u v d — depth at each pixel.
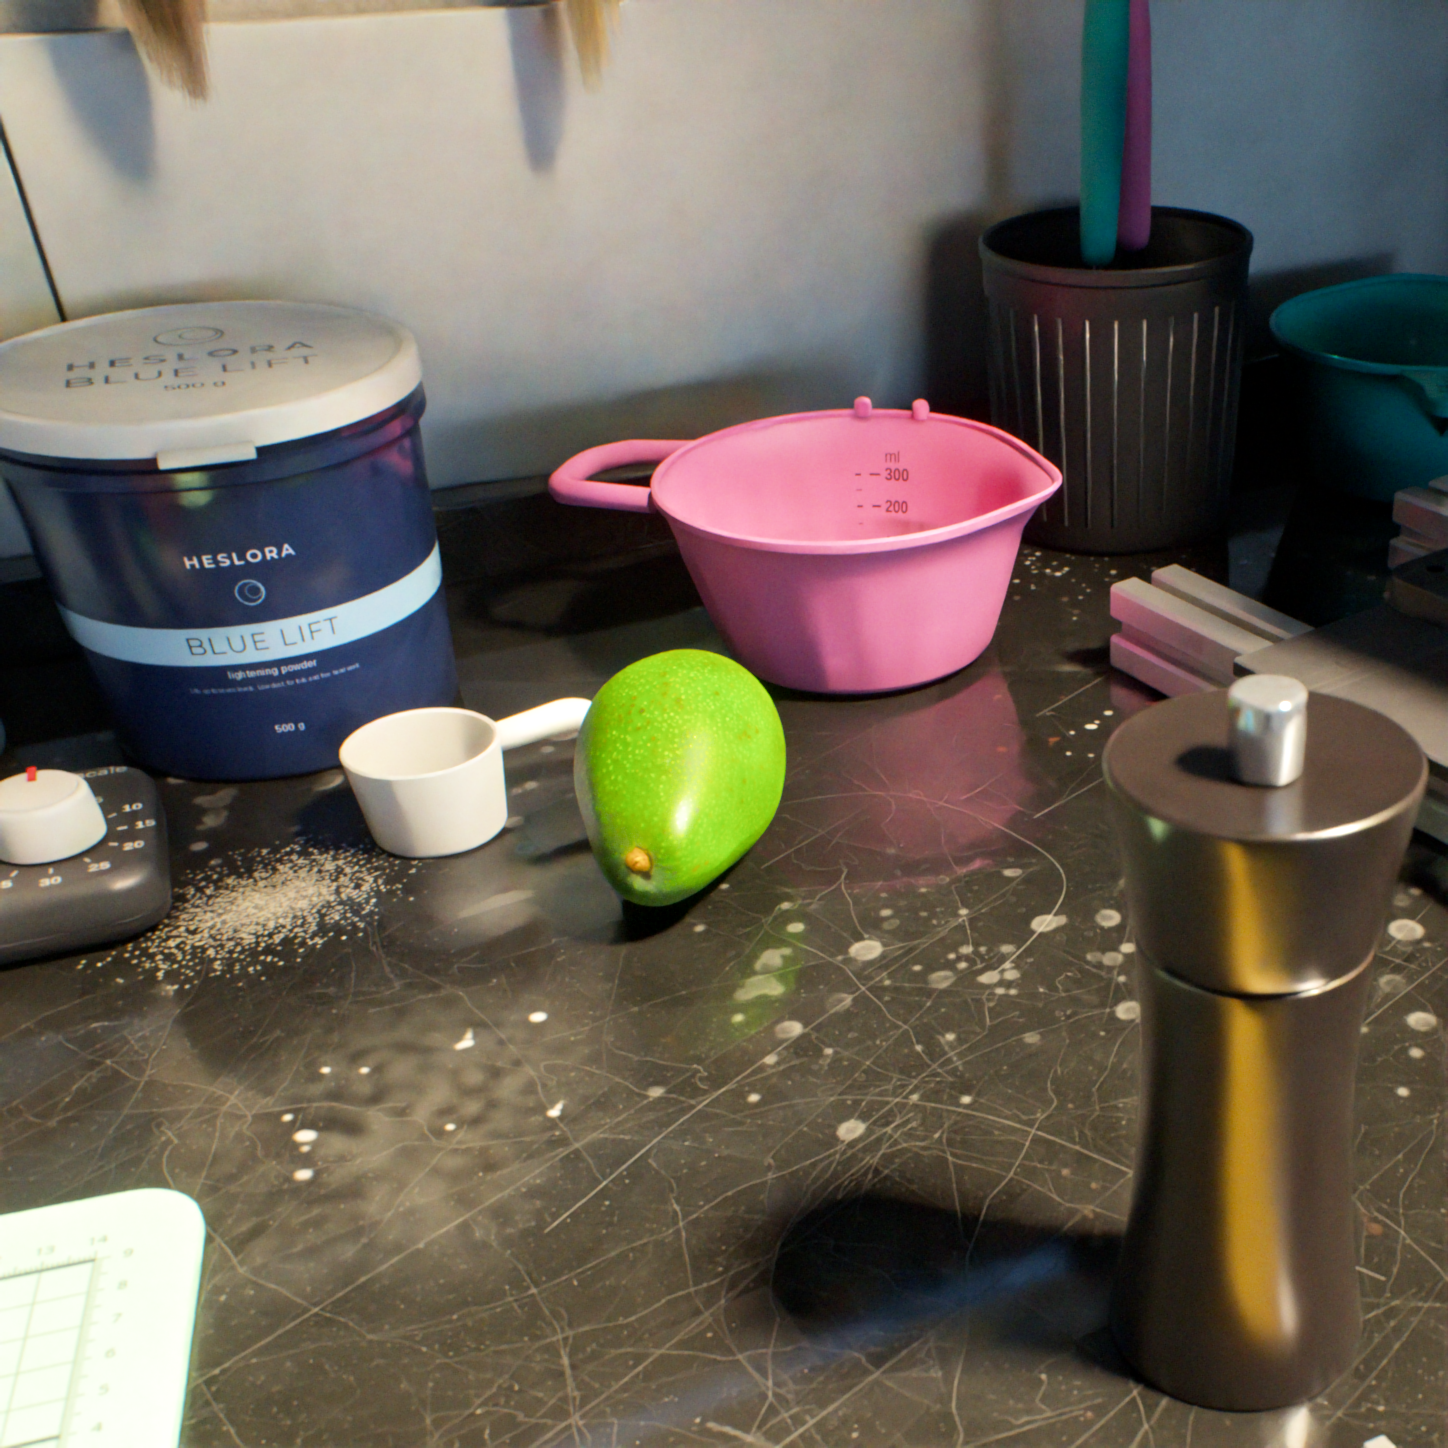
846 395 0.762
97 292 0.622
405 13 0.627
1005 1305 0.381
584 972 0.485
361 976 0.485
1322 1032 0.315
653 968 0.486
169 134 0.610
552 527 0.708
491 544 0.700
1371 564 0.707
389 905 0.514
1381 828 0.289
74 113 0.596
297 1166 0.422
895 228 0.738
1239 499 0.767
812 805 0.558
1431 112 0.831
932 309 0.762
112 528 0.521
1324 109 0.805
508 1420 0.358
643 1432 0.355
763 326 0.732
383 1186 0.416
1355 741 0.312
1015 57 0.729
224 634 0.542
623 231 0.690
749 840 0.506
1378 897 0.302
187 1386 0.368
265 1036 0.464
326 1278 0.392
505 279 0.679
